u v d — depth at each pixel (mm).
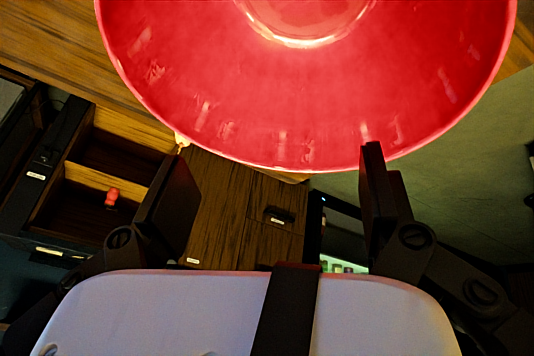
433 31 248
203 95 331
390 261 83
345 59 346
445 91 244
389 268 82
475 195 2137
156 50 273
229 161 1873
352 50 339
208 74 332
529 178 1843
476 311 75
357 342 58
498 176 1875
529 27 304
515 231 2611
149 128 1742
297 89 368
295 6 320
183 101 313
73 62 450
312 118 360
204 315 67
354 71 340
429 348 56
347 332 59
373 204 97
